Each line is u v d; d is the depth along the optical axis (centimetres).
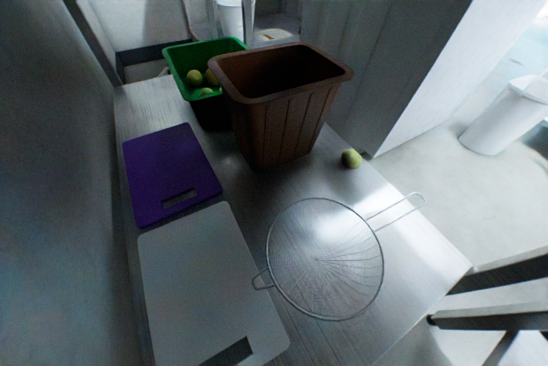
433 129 104.0
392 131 69.6
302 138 48.4
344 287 36.6
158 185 47.8
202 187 47.9
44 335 20.8
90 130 53.4
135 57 136.0
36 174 29.3
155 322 31.4
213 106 57.2
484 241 66.5
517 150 96.4
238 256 38.4
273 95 32.5
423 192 78.8
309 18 81.9
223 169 52.9
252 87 48.5
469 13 41.7
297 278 37.3
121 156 54.6
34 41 41.2
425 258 40.0
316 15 78.1
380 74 64.4
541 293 55.9
